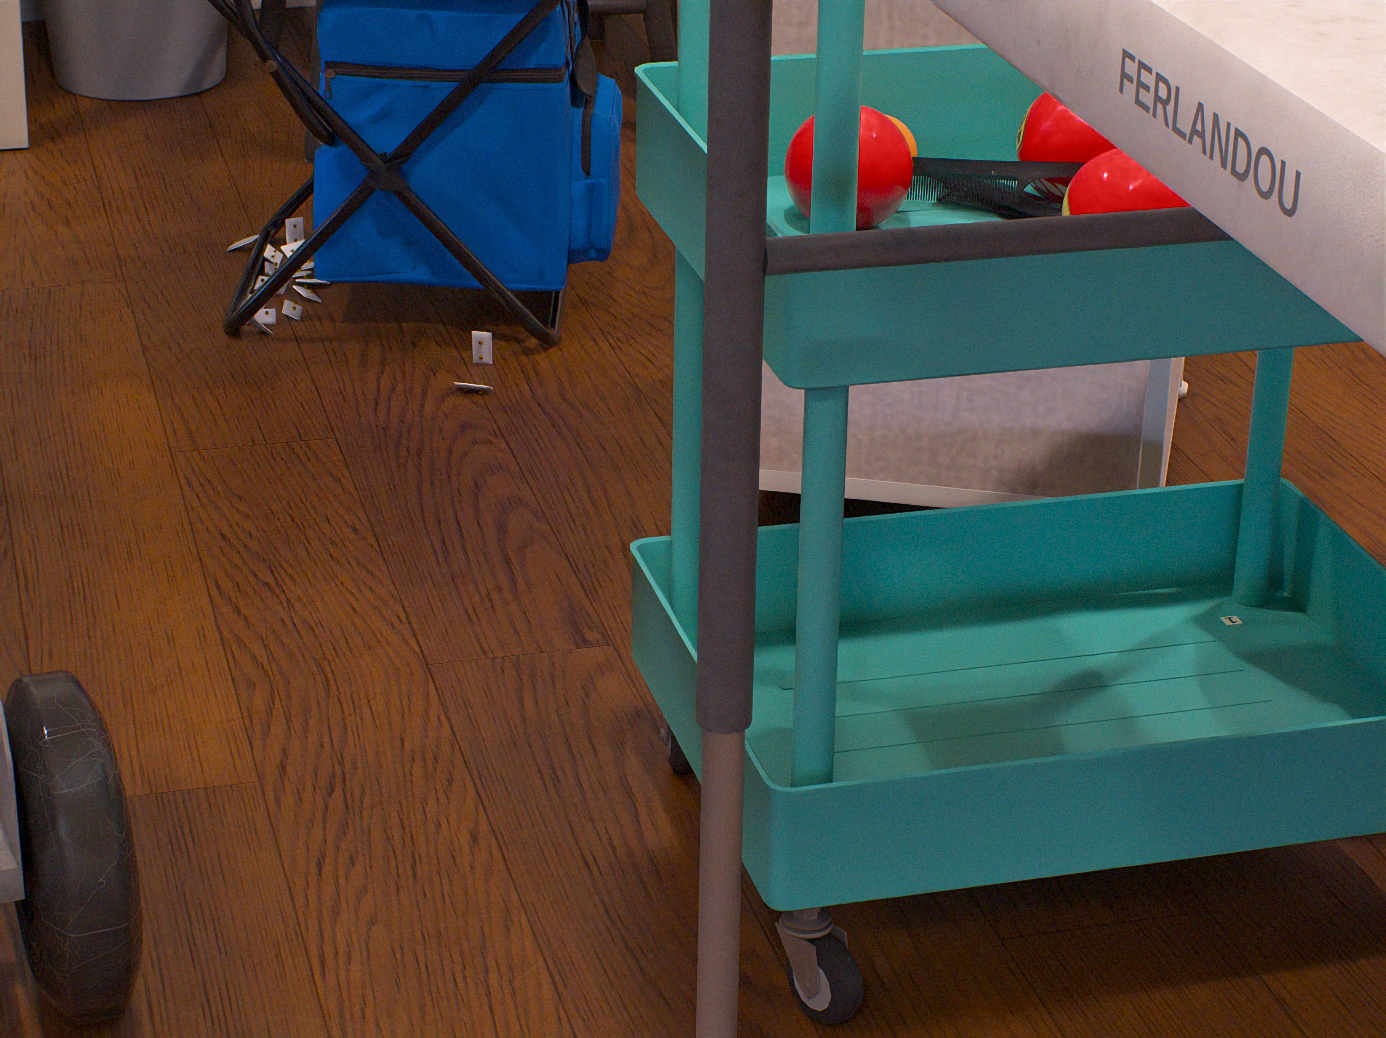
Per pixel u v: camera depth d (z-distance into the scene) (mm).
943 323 1432
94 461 2259
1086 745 1713
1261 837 1613
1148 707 1756
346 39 2391
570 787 1824
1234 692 1775
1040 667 1800
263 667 1960
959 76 1717
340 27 2388
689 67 1634
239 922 1679
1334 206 606
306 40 3326
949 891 1723
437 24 2386
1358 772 1612
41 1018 1590
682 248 1594
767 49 1202
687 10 1622
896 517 1828
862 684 1776
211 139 2991
